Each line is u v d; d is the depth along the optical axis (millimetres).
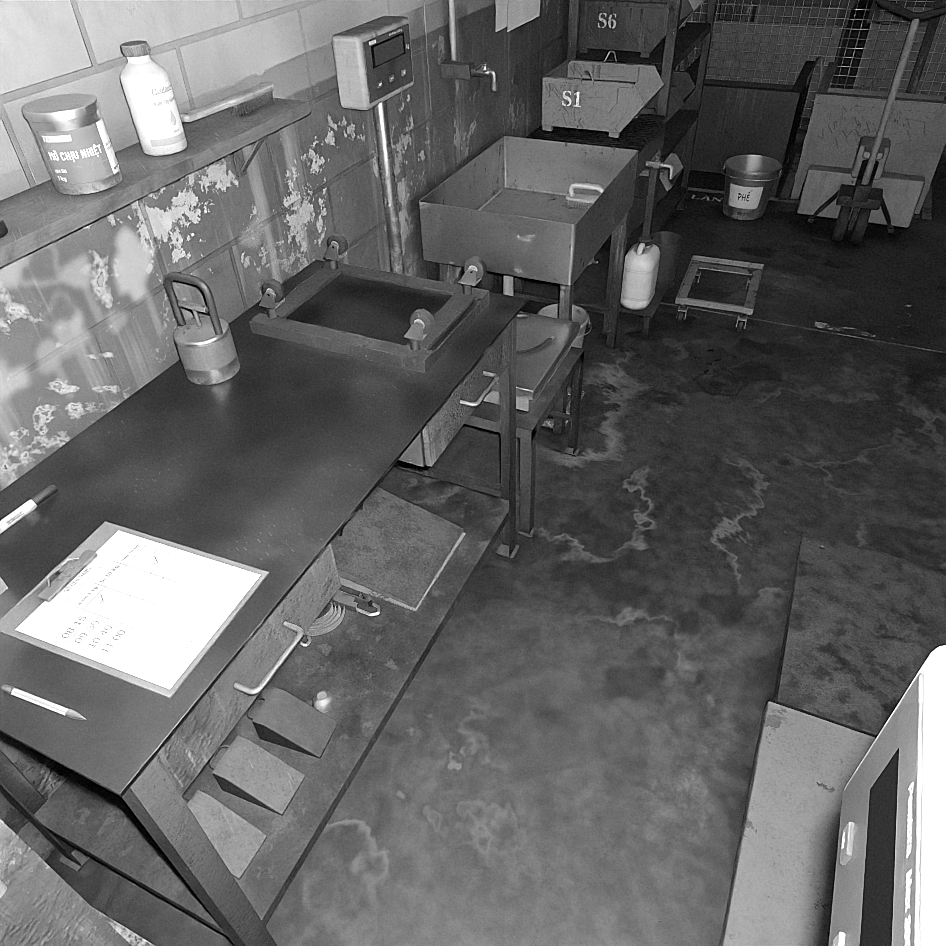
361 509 2030
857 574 2142
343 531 1968
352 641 1809
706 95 4141
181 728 981
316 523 1198
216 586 1099
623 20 3118
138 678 984
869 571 2154
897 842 331
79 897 1102
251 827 1455
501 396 1930
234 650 1016
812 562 2182
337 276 1862
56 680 990
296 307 1686
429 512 2072
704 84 4130
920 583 2115
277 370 1544
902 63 3202
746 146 4214
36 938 1042
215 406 1454
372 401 1448
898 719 382
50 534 1200
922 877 297
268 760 1535
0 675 999
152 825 1001
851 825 410
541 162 2817
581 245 2282
